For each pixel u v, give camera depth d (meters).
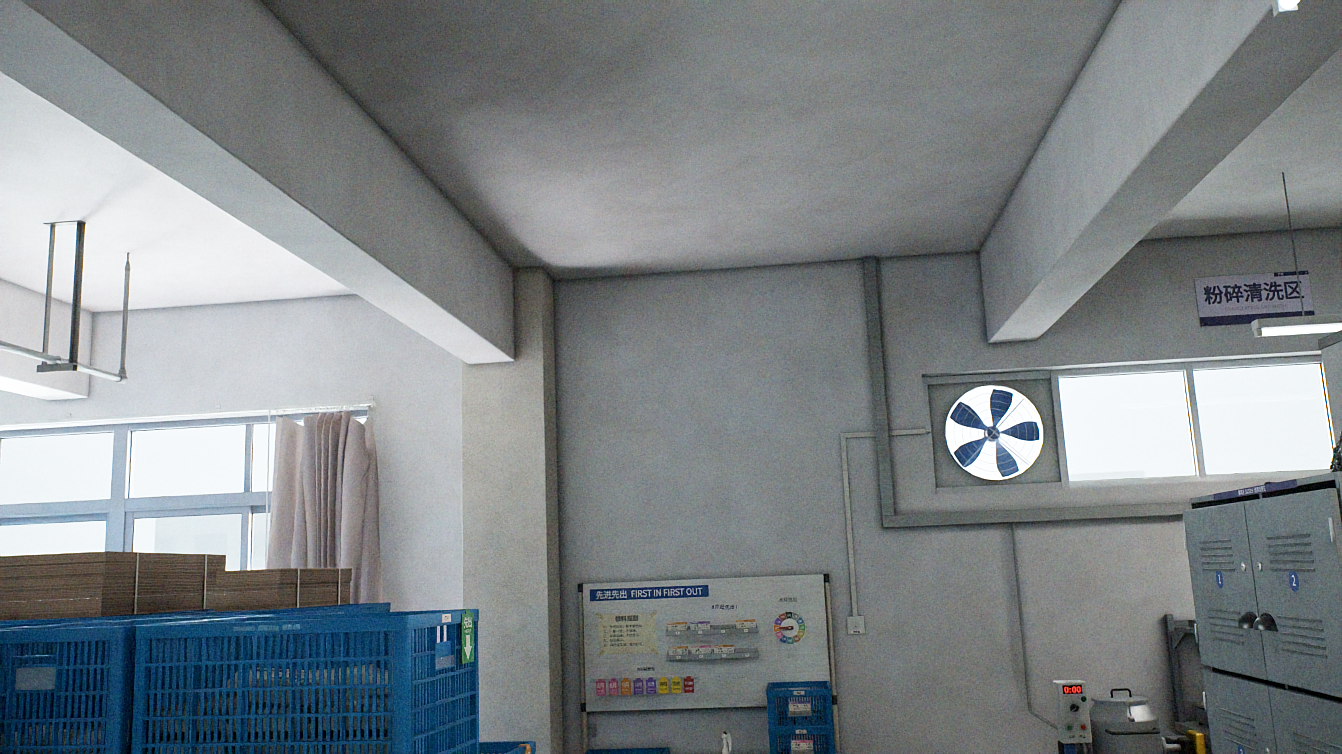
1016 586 5.635
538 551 5.635
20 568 3.784
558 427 6.041
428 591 5.964
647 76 3.704
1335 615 2.267
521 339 5.839
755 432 5.917
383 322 6.258
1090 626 5.562
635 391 6.028
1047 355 5.818
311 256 3.842
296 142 3.311
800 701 5.175
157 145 2.842
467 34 3.371
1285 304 5.724
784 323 6.002
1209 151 3.189
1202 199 5.231
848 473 5.826
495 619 5.599
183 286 6.000
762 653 5.674
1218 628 2.907
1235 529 2.755
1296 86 2.766
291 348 6.292
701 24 3.369
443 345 5.361
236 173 3.053
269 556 5.872
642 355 6.059
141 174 4.384
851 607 5.706
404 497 6.069
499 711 5.518
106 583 3.771
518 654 5.556
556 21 3.315
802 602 5.696
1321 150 4.651
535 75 3.663
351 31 3.325
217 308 6.385
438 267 4.614
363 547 5.832
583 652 5.786
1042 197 4.462
